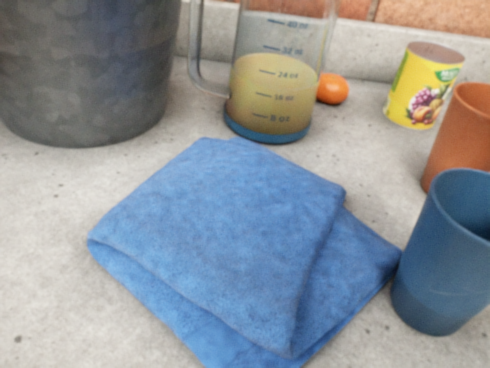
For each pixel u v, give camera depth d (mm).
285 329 285
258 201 392
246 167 428
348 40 659
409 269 322
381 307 356
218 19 646
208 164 430
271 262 338
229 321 298
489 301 301
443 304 306
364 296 354
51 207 397
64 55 385
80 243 369
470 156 421
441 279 295
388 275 378
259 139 514
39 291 328
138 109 474
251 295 305
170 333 314
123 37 397
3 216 382
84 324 311
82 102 427
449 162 439
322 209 392
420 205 467
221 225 362
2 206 391
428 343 335
